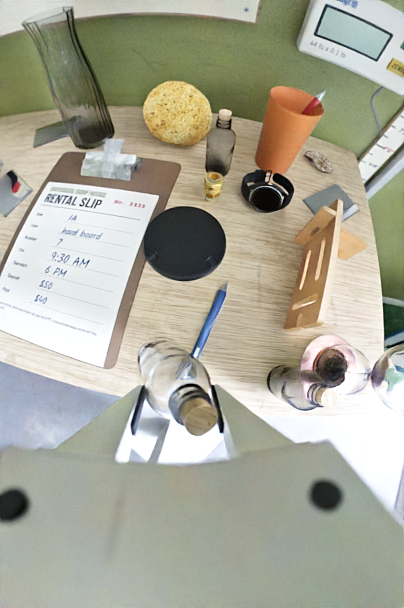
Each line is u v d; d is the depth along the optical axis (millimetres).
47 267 239
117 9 164
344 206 313
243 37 212
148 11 172
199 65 263
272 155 279
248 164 319
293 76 260
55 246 247
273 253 281
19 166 281
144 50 237
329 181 332
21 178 269
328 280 190
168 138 282
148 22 193
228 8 168
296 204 308
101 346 224
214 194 273
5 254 238
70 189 271
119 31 202
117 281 245
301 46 181
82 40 207
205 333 236
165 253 254
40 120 316
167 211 269
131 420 77
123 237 259
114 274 246
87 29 191
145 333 238
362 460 1013
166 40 222
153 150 309
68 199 266
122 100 329
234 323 252
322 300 184
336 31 151
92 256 249
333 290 277
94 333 226
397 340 1101
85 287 238
